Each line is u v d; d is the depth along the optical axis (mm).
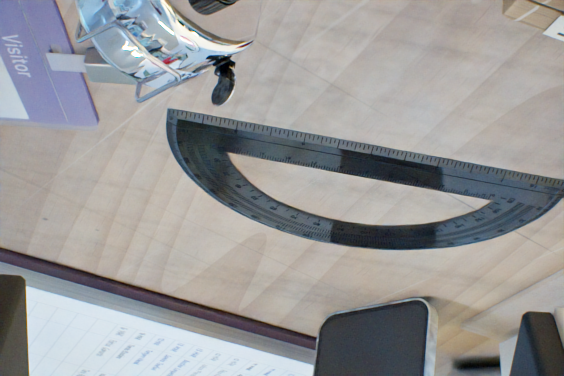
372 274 549
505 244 508
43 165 497
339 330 584
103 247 560
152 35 324
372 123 438
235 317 609
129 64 336
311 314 598
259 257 548
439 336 602
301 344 626
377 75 411
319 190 487
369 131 443
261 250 542
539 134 430
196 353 633
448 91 414
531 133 431
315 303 586
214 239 538
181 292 594
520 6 306
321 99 428
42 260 579
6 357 69
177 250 552
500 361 585
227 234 532
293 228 515
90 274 586
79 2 334
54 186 512
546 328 73
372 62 405
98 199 518
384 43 395
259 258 549
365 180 475
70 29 409
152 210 520
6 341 69
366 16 383
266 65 414
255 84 425
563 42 382
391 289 561
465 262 527
